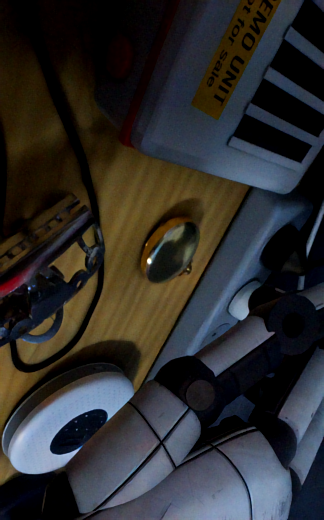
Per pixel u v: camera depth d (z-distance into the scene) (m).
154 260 0.333
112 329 0.394
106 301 0.359
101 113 0.237
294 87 0.232
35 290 0.237
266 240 0.367
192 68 0.191
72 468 0.179
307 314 0.188
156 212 0.316
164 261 0.339
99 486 0.170
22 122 0.217
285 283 0.438
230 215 0.371
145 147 0.210
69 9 0.195
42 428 0.399
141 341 0.441
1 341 0.247
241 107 0.223
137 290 0.372
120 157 0.265
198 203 0.336
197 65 0.192
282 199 0.347
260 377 0.192
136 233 0.320
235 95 0.216
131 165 0.273
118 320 0.389
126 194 0.288
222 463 0.174
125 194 0.287
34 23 0.186
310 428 0.222
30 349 0.349
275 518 0.197
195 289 0.421
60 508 0.176
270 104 0.232
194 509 0.170
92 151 0.251
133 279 0.358
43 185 0.249
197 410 0.180
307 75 0.233
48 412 0.387
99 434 0.182
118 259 0.330
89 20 0.202
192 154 0.227
